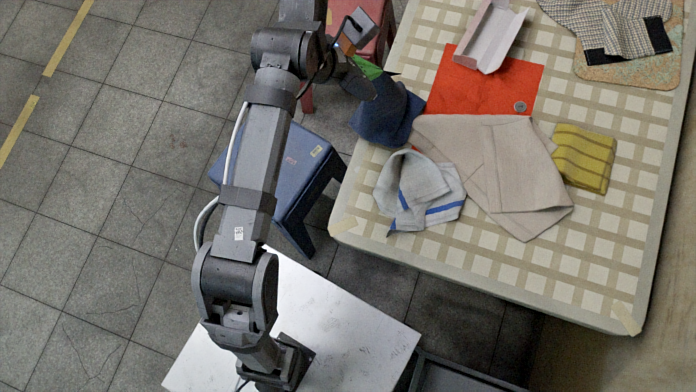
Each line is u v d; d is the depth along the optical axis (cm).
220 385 86.4
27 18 214.5
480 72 98.7
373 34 66.4
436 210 91.5
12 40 212.0
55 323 171.4
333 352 85.5
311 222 170.0
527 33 100.0
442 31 102.7
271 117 53.6
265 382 72.2
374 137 95.5
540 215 88.4
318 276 89.8
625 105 92.8
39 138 195.1
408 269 160.9
